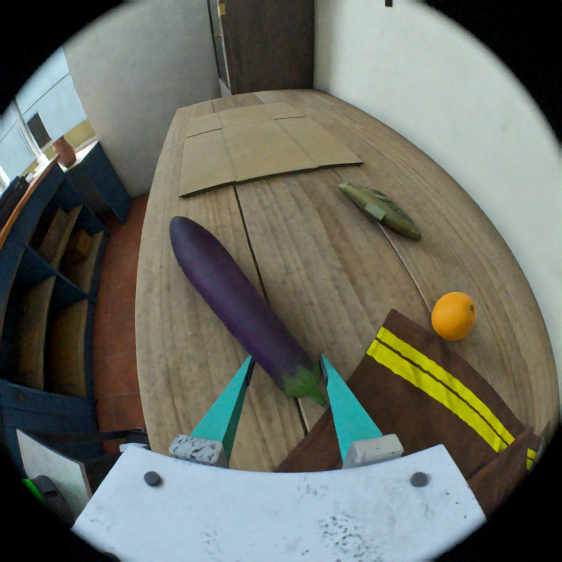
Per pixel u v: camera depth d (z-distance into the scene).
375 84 0.394
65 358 0.900
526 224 0.178
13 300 0.684
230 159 0.328
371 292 0.206
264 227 0.253
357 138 0.381
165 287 0.220
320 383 0.168
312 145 0.344
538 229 0.151
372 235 0.242
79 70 0.484
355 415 0.087
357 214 0.260
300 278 0.218
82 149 1.121
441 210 0.268
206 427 0.082
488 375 0.146
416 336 0.178
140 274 0.230
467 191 0.301
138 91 0.936
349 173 0.307
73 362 0.893
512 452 0.075
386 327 0.187
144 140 1.327
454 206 0.275
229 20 0.346
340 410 0.093
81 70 0.497
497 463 0.077
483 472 0.079
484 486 0.069
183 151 0.365
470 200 0.288
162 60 0.792
